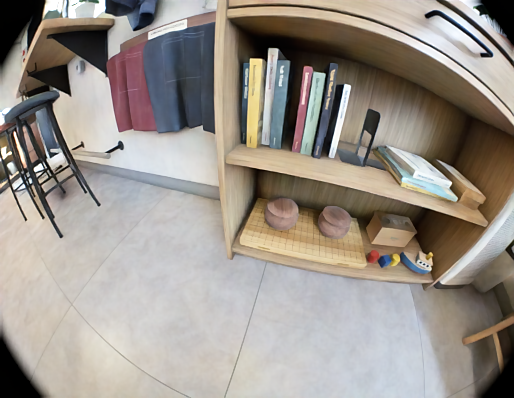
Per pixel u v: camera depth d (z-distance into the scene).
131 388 0.193
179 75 0.436
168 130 0.532
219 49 0.215
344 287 0.500
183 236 0.630
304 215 0.631
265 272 0.542
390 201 0.591
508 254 0.221
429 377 0.192
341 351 0.335
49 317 0.218
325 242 0.532
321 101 0.303
